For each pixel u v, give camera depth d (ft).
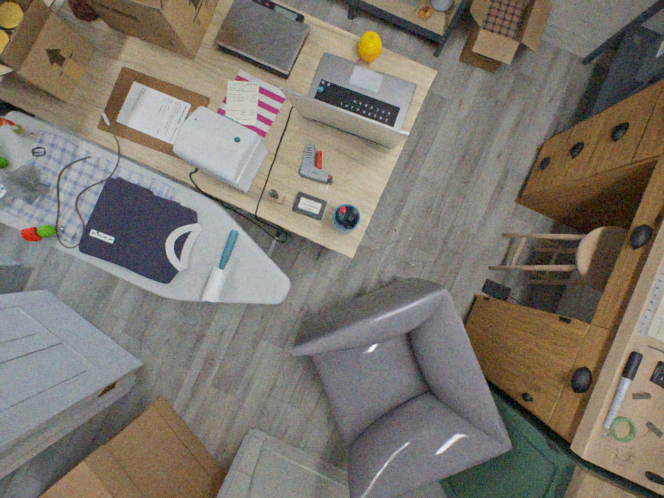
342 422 3.948
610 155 3.719
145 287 2.571
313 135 2.624
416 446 3.222
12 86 2.645
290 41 2.509
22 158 2.620
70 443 5.388
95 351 4.931
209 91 2.642
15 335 4.263
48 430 3.714
